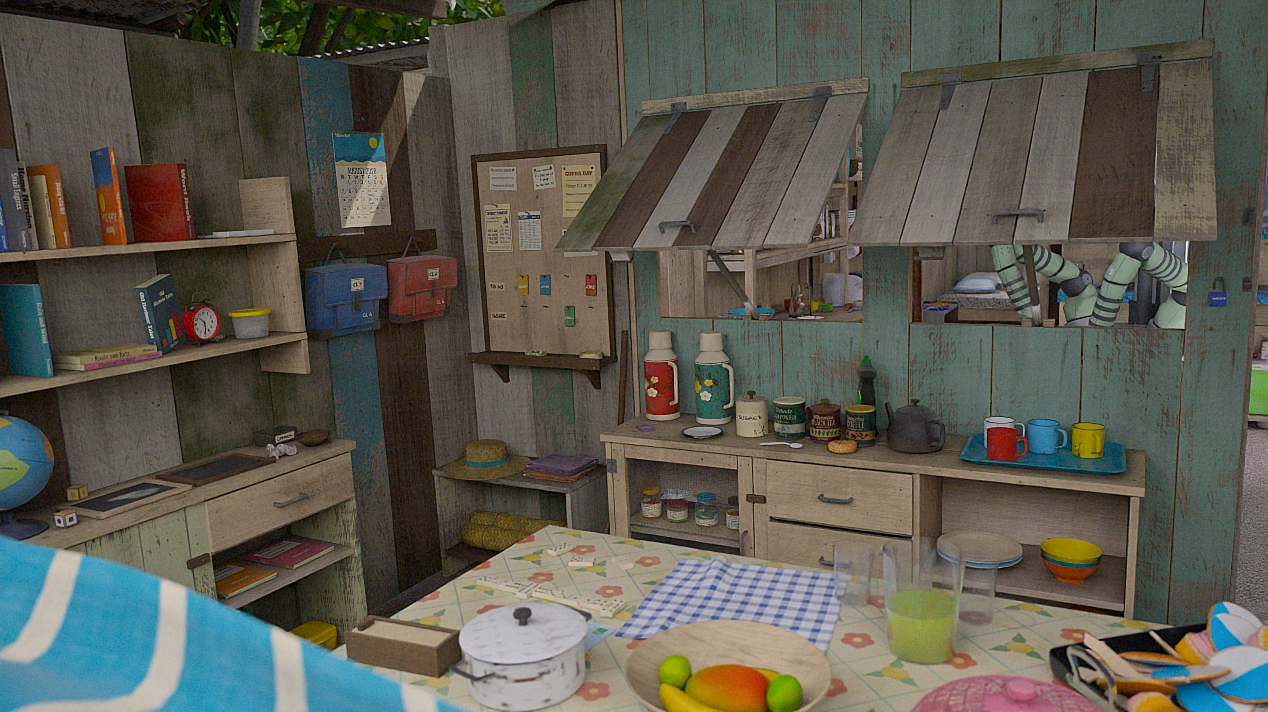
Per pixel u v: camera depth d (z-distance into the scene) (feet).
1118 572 8.841
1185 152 7.322
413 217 11.870
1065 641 5.029
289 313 9.502
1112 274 10.189
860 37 9.621
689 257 12.898
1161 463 8.926
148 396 8.779
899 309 9.916
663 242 8.845
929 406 9.942
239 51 9.492
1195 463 8.779
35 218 7.565
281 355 9.678
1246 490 14.615
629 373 11.767
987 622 5.293
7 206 7.128
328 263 10.658
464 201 12.603
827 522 9.368
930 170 8.271
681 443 10.074
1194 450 8.764
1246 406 8.555
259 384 9.894
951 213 7.733
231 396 9.592
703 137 10.085
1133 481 8.050
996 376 9.541
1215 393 8.597
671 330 11.351
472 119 12.292
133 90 8.521
